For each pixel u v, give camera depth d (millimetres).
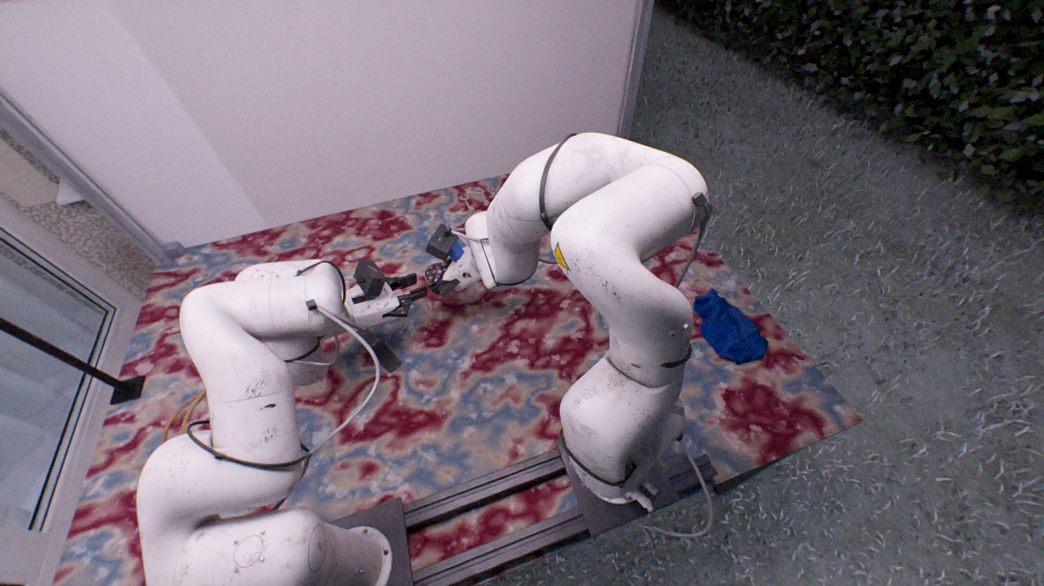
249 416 429
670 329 360
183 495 413
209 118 1002
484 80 1161
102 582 703
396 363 952
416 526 736
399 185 1326
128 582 703
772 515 1398
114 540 744
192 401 918
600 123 1406
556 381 927
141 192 1077
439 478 801
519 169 432
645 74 3547
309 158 1162
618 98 1354
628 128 1413
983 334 1837
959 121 2500
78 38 815
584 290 354
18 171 1012
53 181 1064
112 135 960
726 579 1288
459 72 1122
